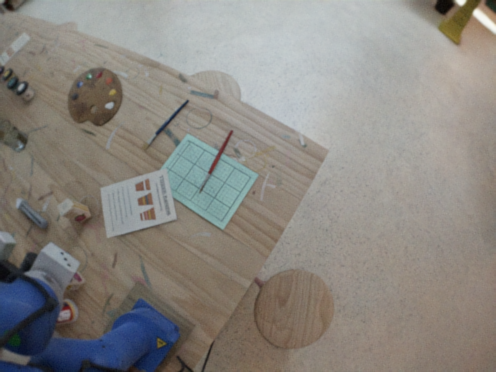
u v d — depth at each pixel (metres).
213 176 0.678
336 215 1.429
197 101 0.748
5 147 0.708
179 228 0.643
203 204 0.657
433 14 2.114
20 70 0.819
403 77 1.748
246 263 0.621
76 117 0.731
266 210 0.659
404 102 1.673
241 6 1.933
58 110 0.746
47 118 0.738
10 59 0.850
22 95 0.727
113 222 0.641
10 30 0.934
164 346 0.485
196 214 0.653
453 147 1.581
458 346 1.176
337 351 1.215
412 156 1.546
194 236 0.638
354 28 1.892
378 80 1.721
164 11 1.920
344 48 1.805
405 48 1.860
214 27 1.842
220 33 1.819
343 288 1.315
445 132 1.616
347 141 1.562
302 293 0.885
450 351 1.171
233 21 1.866
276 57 1.748
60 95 0.765
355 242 1.386
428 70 1.797
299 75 1.702
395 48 1.848
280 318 0.859
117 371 0.302
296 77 1.696
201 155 0.695
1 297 0.177
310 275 0.900
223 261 0.622
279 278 0.896
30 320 0.177
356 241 1.388
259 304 0.870
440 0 1.988
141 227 0.638
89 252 0.619
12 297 0.185
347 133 1.578
